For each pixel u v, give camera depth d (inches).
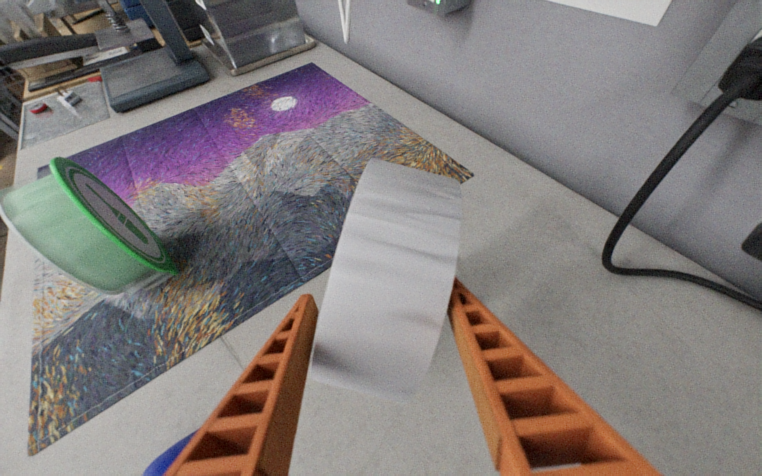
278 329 4.29
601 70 11.83
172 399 10.18
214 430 3.06
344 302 4.03
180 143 19.41
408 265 4.07
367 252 4.08
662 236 13.26
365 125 18.95
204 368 10.72
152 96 22.78
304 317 4.48
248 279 12.78
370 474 8.56
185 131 20.23
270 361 3.78
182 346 11.22
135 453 9.33
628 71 11.15
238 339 11.26
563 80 13.19
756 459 8.10
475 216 13.90
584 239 12.68
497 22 14.24
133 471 9.05
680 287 11.11
